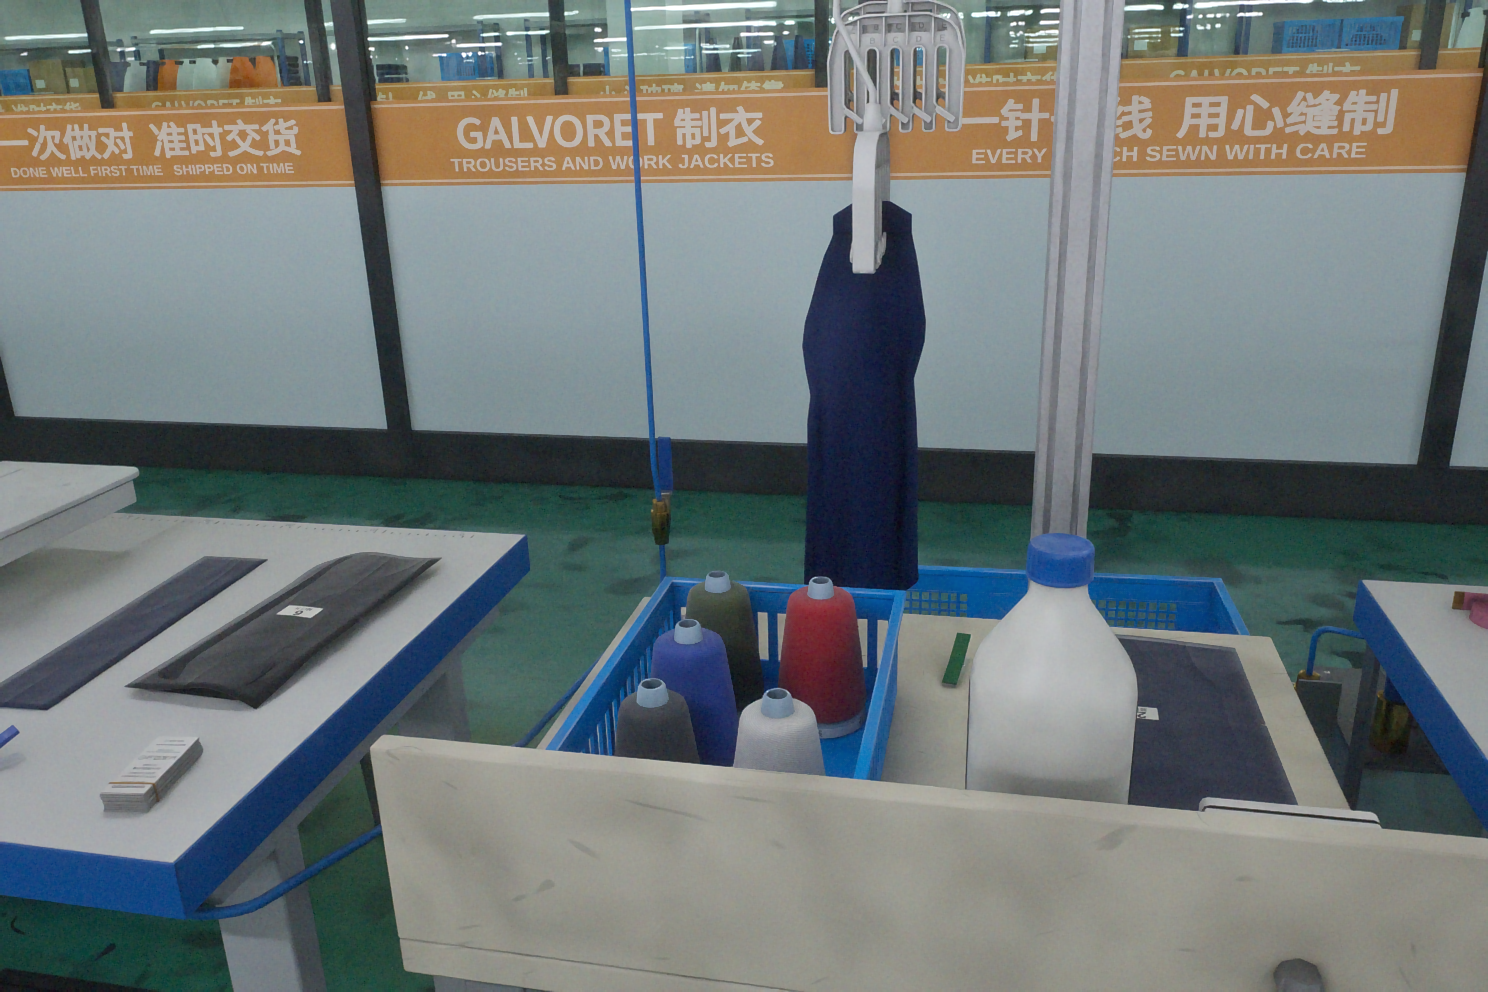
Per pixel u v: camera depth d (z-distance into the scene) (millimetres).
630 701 732
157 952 1734
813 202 3329
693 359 3559
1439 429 3144
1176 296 3205
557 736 730
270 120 3595
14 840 726
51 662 956
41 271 3946
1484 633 936
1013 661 605
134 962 1715
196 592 1085
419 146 3521
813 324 1514
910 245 1477
